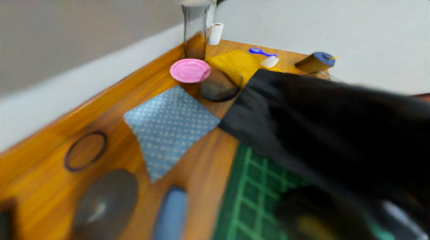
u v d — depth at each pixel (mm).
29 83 121
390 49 307
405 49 294
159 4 207
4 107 115
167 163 151
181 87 259
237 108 210
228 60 344
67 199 131
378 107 113
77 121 179
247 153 158
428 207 104
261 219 114
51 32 114
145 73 262
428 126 84
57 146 174
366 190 126
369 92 121
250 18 412
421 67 308
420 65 306
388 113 107
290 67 313
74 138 183
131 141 177
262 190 130
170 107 220
